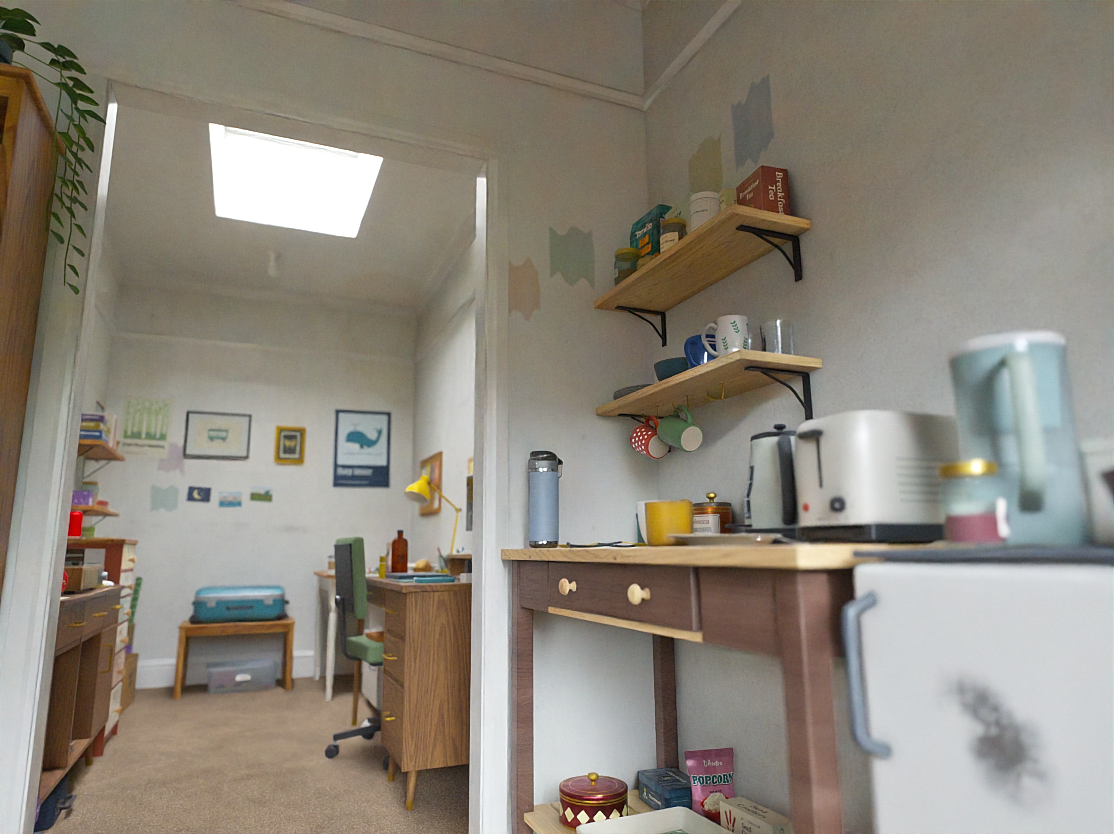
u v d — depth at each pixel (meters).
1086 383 1.084
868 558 0.863
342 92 2.021
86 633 2.501
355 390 5.491
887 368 1.427
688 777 1.825
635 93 2.430
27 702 1.501
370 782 2.698
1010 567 0.703
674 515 1.296
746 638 1.021
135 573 4.723
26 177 1.472
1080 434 1.087
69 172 1.700
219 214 4.168
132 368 4.925
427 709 2.458
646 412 2.089
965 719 0.729
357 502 5.352
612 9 2.455
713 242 1.718
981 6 1.287
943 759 0.749
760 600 0.999
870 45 1.523
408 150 2.101
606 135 2.352
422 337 5.510
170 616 4.758
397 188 3.868
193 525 4.904
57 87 1.738
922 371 1.352
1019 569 0.693
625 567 1.349
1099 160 1.087
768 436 1.342
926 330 1.350
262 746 3.209
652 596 1.254
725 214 1.584
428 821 2.305
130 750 3.161
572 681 1.983
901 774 0.795
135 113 3.189
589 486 2.107
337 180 4.480
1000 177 1.233
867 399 1.469
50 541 1.566
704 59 2.113
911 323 1.382
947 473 0.811
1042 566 0.679
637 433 1.974
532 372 2.099
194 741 3.302
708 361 1.715
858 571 0.870
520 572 1.869
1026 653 0.677
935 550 0.779
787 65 1.767
